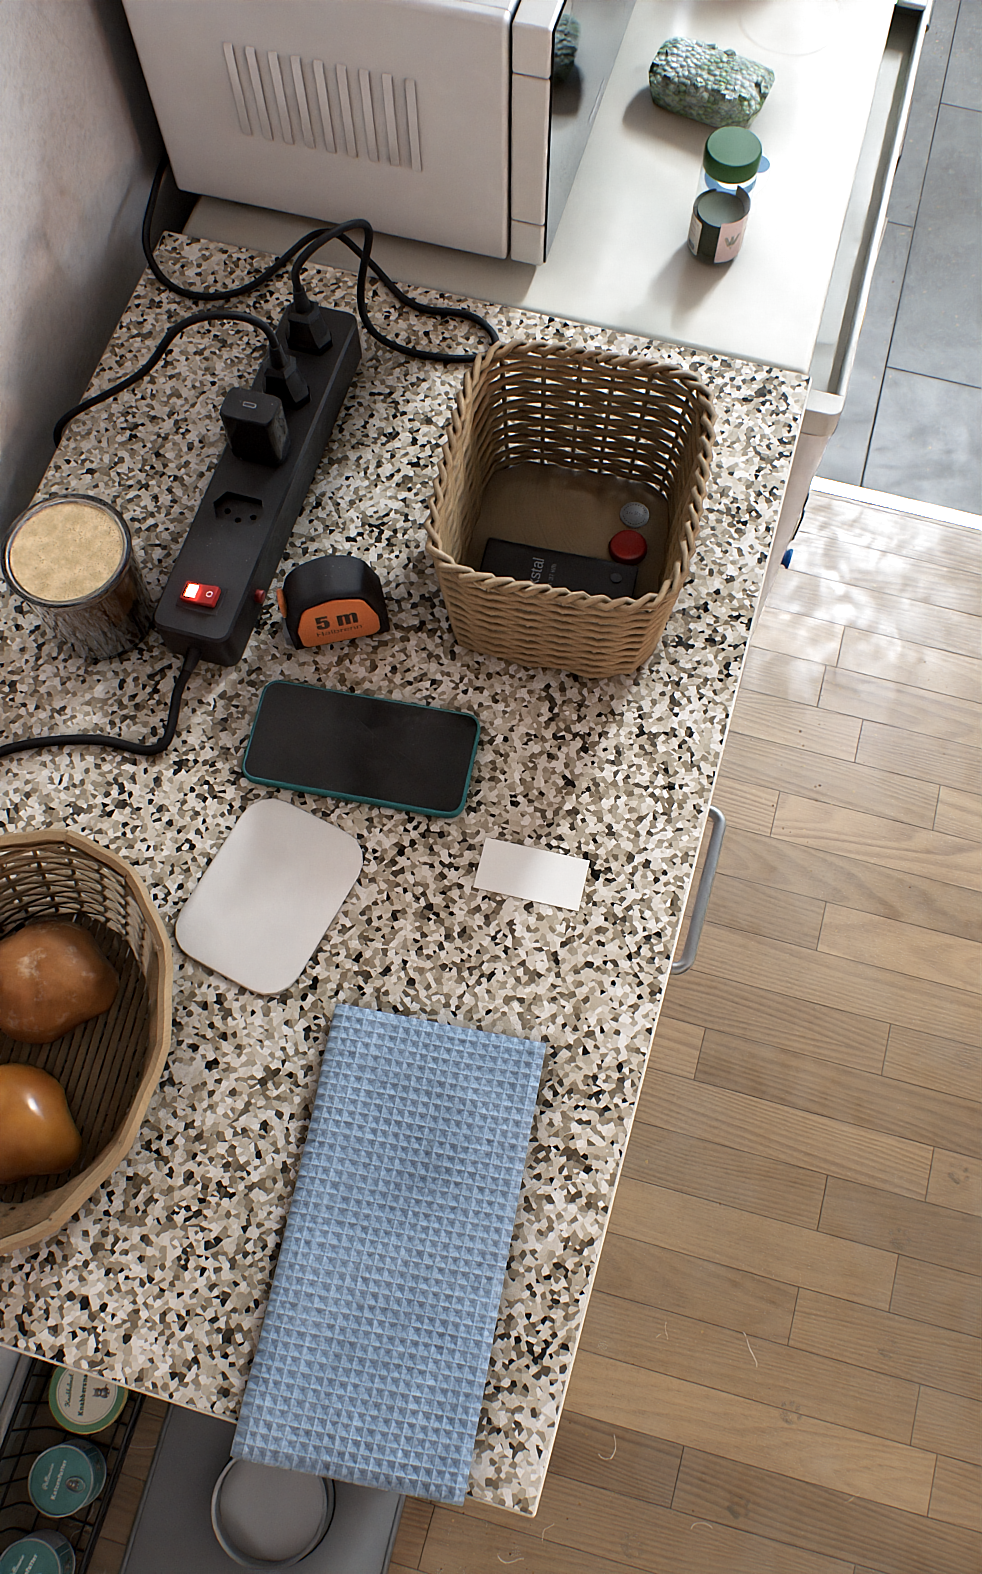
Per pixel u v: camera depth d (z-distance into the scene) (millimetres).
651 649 878
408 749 859
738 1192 1598
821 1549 1458
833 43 1131
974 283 2102
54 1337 739
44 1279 750
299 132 958
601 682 887
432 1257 745
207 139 990
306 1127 782
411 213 1005
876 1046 1662
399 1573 1450
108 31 940
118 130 993
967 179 2182
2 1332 740
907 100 1166
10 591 912
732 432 960
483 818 852
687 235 1052
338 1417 714
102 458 952
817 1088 1643
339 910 830
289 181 1008
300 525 931
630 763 866
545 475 939
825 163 1080
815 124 1096
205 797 857
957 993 1686
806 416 1051
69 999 762
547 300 1028
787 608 1888
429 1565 1453
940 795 1784
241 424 856
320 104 926
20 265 911
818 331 1074
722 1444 1497
